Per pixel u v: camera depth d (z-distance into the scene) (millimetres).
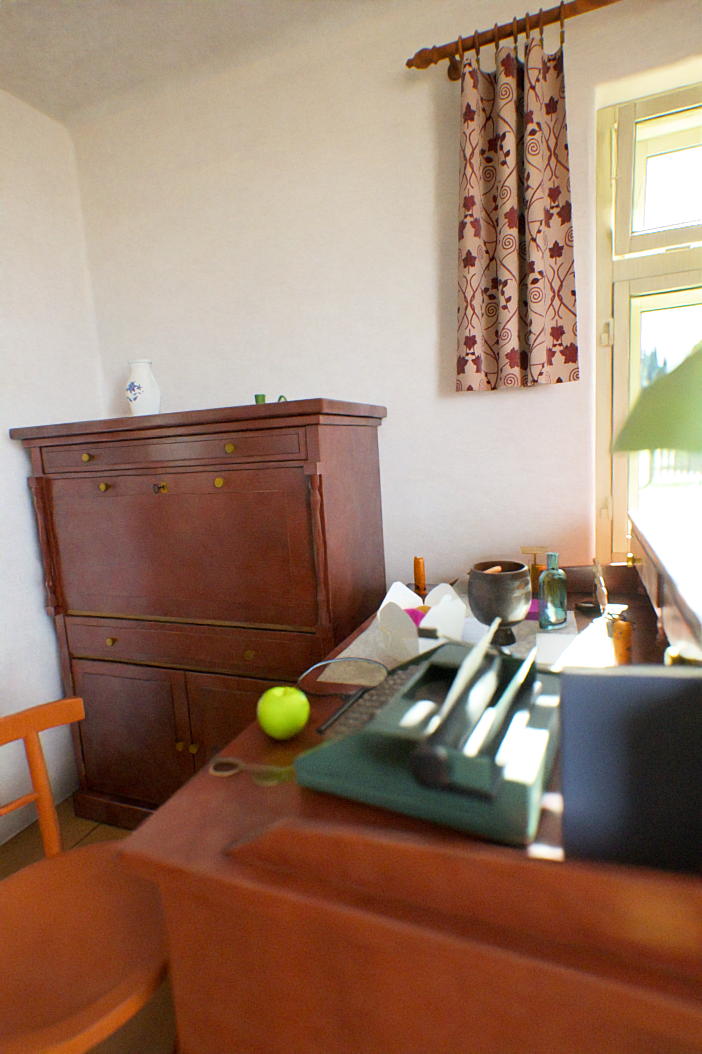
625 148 1418
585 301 1490
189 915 617
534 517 1625
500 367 1482
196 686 1622
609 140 1505
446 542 1734
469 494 1684
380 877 523
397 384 1714
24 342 1849
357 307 1723
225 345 1916
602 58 1394
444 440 1687
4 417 1783
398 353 1698
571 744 520
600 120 1506
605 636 1151
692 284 1476
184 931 624
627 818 520
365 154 1643
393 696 758
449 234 1591
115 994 765
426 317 1650
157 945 836
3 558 1777
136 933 863
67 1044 711
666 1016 416
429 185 1590
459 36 1398
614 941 449
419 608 1127
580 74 1416
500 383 1492
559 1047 475
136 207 1962
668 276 1493
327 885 543
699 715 492
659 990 423
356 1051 558
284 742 812
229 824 641
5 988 788
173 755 1693
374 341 1720
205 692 1608
